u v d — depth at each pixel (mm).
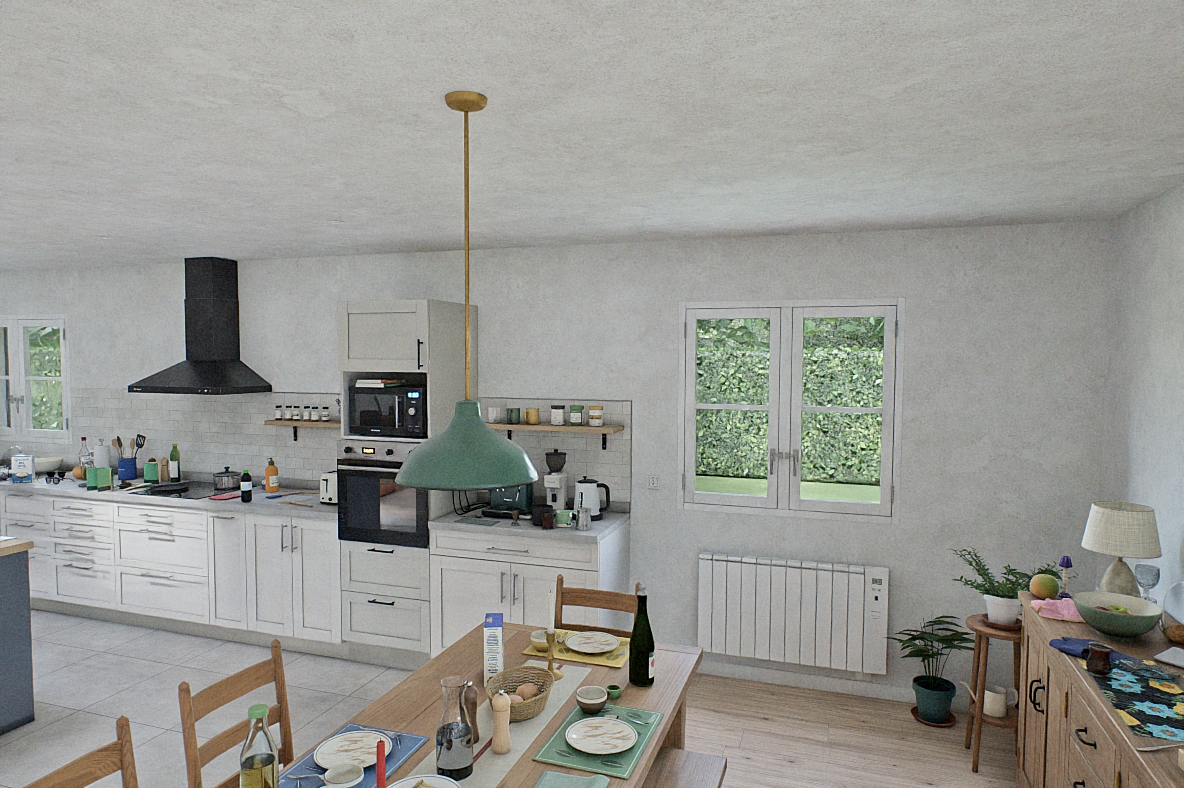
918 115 2058
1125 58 1659
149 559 4951
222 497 4836
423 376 4868
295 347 5212
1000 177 2767
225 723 3764
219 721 3785
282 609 4615
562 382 4582
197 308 5159
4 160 2580
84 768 1764
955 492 3904
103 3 1417
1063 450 3736
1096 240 3646
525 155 2488
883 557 4034
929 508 3948
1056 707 2586
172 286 5543
